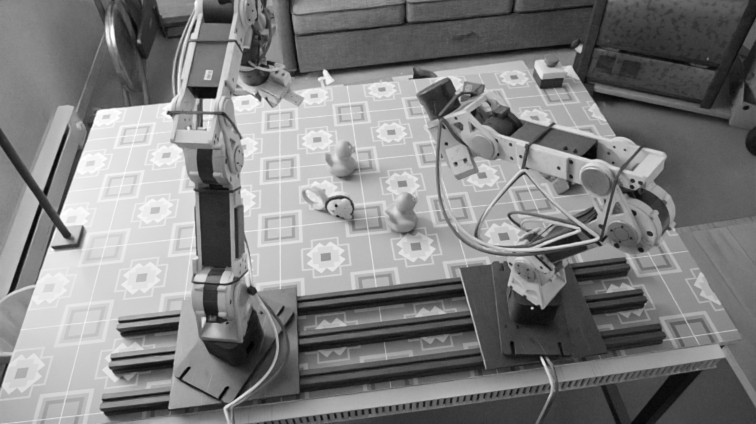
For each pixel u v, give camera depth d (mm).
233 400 943
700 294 1114
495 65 2329
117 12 2606
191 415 974
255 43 946
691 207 2326
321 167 1394
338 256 1203
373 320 1093
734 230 2235
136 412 976
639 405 1757
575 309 1057
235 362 973
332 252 1211
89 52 3043
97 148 1467
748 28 2244
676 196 2371
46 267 1200
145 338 1077
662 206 725
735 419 1715
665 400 1267
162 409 979
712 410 1738
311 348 1043
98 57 3146
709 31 2319
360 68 3081
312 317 1101
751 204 2330
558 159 752
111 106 2904
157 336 1079
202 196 882
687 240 2207
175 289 1154
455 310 1104
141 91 2806
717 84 2457
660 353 1032
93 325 1099
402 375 1001
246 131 1498
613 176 706
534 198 1306
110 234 1260
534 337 1008
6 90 2155
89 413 976
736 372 1820
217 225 891
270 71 1051
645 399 1770
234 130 857
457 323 1050
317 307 1087
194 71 823
